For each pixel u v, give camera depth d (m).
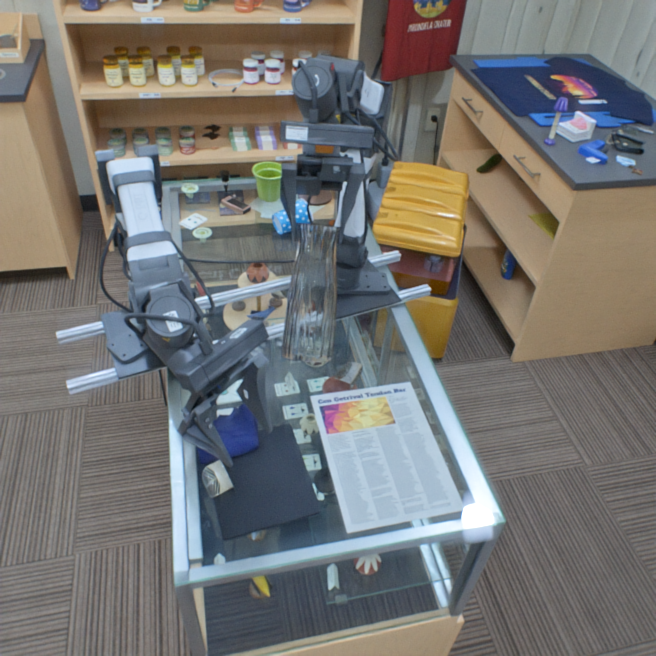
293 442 1.122
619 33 2.854
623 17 2.817
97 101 2.910
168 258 0.840
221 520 0.998
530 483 2.218
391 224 2.290
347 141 0.816
